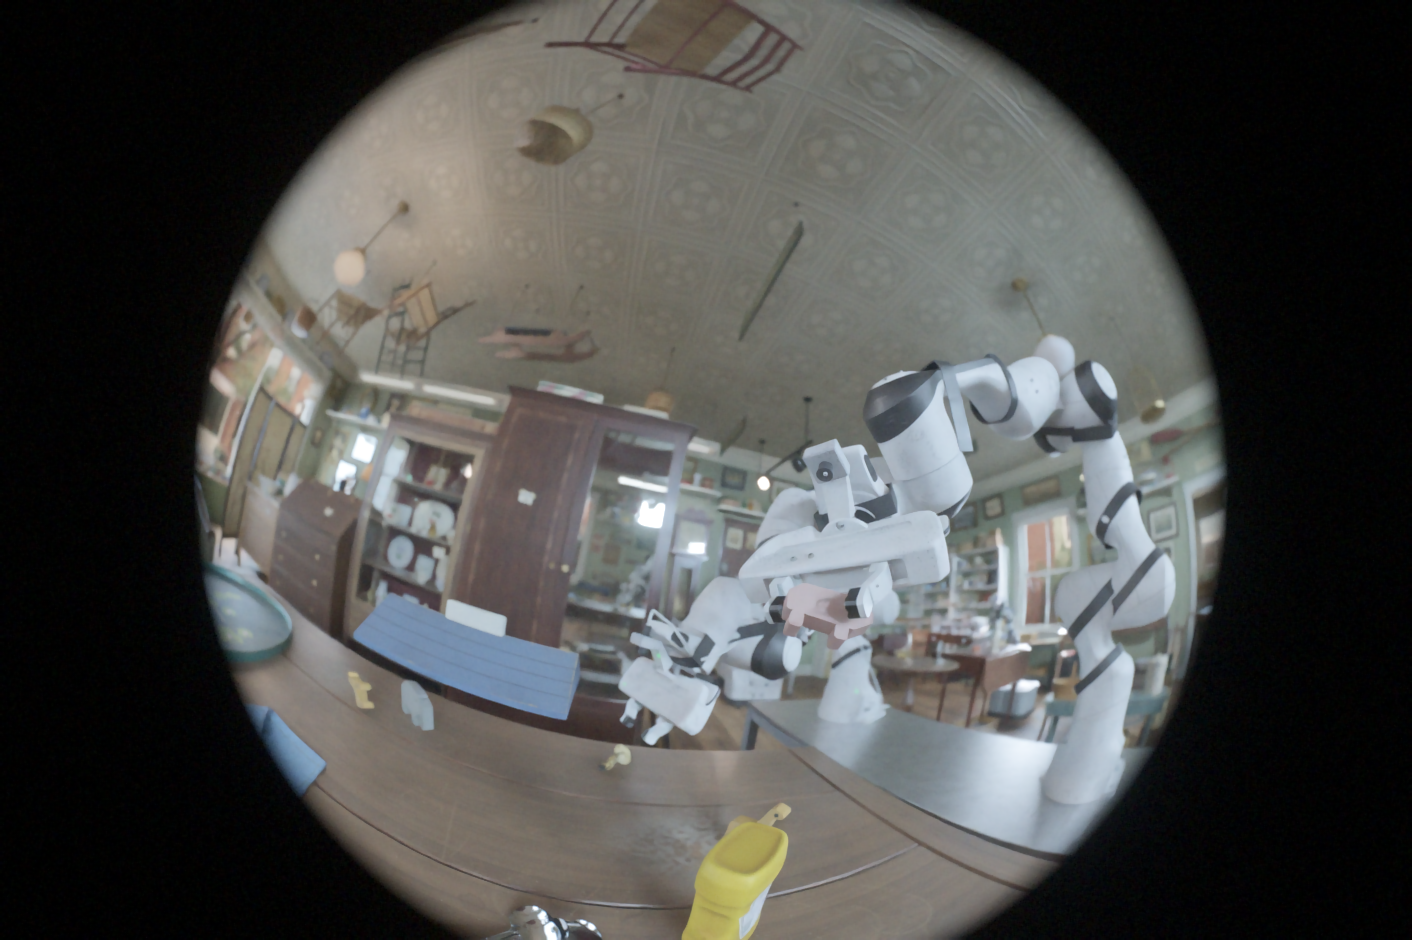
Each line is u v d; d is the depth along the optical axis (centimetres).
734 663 57.2
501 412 436.1
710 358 315.2
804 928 10.6
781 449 482.9
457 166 115.7
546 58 61.2
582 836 22.2
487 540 156.8
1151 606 16.2
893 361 267.3
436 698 40.6
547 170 136.4
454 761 26.6
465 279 221.4
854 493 34.6
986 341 207.9
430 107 62.4
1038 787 21.9
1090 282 106.0
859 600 21.9
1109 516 28.2
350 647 130.9
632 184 151.8
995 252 134.7
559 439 180.9
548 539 166.8
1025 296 142.7
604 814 27.7
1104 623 24.5
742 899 9.1
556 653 38.4
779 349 287.0
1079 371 31.5
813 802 35.0
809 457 33.0
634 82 86.3
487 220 166.5
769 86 85.9
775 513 73.8
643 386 378.4
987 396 37.5
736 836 14.3
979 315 187.8
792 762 49.5
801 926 10.9
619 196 160.2
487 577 152.1
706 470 496.4
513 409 177.1
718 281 224.6
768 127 109.8
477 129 94.0
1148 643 116.3
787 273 207.2
